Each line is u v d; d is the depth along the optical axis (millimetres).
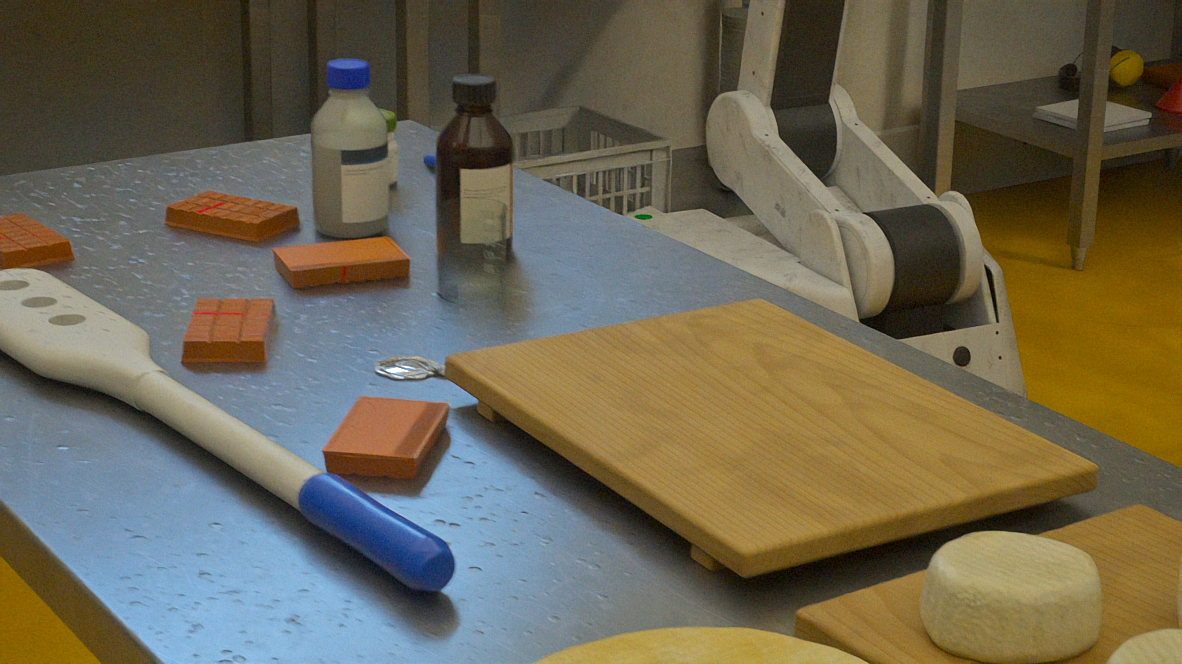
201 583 1305
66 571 1321
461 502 1417
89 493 1420
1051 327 4427
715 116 3747
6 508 1400
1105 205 5214
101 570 1319
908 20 5081
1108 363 4245
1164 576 1264
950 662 1165
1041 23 5299
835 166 3752
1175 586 1252
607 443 1430
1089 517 1411
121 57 4117
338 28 4333
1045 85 5168
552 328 1718
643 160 4148
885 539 1337
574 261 1871
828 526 1319
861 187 3701
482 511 1404
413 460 1443
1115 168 5510
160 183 2064
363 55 4378
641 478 1379
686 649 1085
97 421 1531
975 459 1416
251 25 4119
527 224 1965
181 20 4158
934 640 1179
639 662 1072
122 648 1259
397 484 1441
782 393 1516
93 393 1578
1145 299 4594
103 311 1660
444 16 4448
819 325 1735
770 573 1329
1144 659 1088
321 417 1544
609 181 4523
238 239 1912
